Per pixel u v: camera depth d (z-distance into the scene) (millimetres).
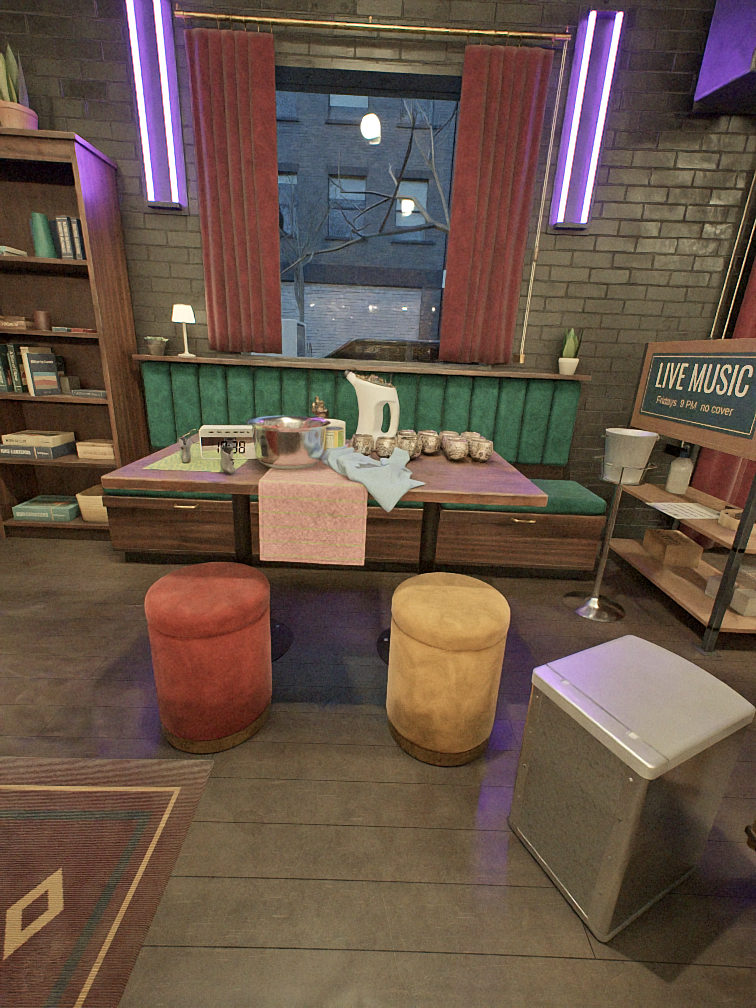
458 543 2301
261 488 1210
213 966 855
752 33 1861
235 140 2181
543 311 2516
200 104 2145
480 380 2528
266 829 1092
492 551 2314
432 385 2534
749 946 926
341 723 1407
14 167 2297
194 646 1168
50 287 2463
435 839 1087
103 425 2693
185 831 1078
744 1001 849
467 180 2236
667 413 2134
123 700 1462
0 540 2559
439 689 1197
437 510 1583
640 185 2334
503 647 1244
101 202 2204
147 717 1400
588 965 882
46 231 2208
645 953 904
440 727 1232
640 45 2163
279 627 1863
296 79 2275
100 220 2200
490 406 2570
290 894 967
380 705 1485
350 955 877
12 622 1836
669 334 2554
